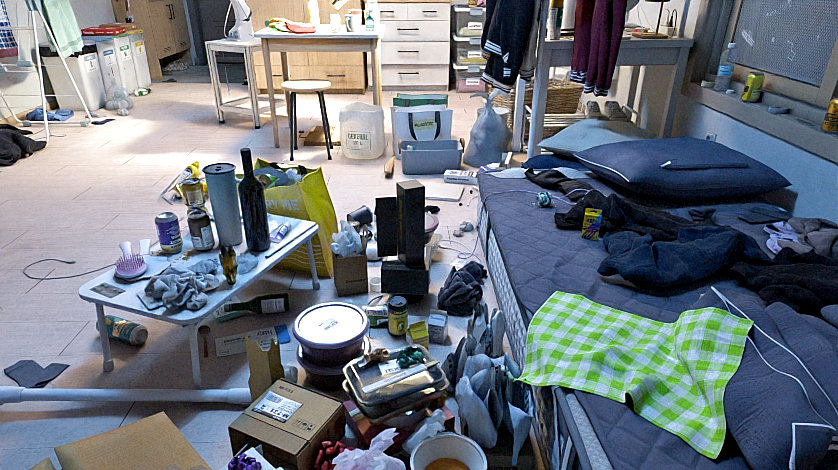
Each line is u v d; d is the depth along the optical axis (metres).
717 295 1.270
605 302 1.504
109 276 1.631
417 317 1.913
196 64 6.811
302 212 2.030
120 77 5.079
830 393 1.049
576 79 2.788
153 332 1.839
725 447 1.051
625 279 1.551
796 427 0.917
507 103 3.778
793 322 1.230
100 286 1.579
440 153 3.177
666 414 1.130
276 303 1.906
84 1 5.156
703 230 1.725
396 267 1.896
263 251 1.773
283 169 2.202
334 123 4.302
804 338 1.187
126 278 1.600
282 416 1.347
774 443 0.941
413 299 1.970
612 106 3.382
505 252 1.803
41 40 4.548
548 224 1.958
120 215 2.700
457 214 2.714
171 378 1.634
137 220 2.647
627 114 3.536
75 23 4.091
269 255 1.734
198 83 5.732
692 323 1.262
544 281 1.595
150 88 5.481
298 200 2.019
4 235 2.499
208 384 1.609
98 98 4.674
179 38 6.358
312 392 1.423
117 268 1.618
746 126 2.442
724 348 1.171
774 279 1.531
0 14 3.372
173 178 3.172
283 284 2.113
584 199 1.962
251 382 1.479
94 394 1.495
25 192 2.967
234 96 5.179
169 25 6.100
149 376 1.643
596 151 2.322
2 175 3.202
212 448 1.397
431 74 5.331
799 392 0.978
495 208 2.110
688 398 1.169
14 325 1.880
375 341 1.790
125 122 4.293
